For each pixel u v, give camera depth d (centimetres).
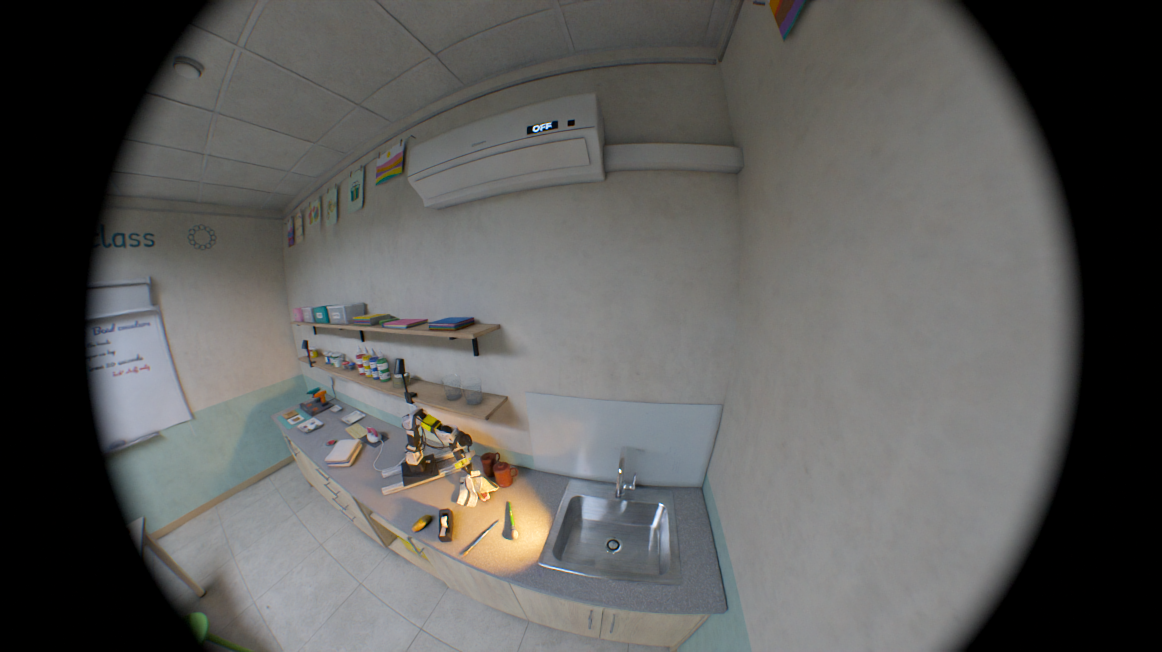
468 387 117.0
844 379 29.5
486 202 95.2
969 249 8.8
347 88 59.0
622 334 94.4
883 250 21.0
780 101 36.9
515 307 101.8
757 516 48.1
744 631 31.8
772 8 23.5
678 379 93.0
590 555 81.6
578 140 65.6
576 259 92.3
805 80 26.7
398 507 79.4
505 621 82.4
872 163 19.4
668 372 93.4
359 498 77.1
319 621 46.8
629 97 73.6
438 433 96.8
